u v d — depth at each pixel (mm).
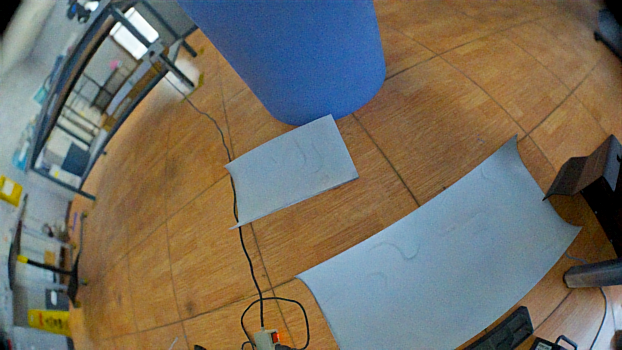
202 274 583
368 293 415
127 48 2668
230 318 498
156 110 1270
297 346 417
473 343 283
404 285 394
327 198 531
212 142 794
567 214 277
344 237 481
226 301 522
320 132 596
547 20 425
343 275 438
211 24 332
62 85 565
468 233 380
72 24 1427
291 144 613
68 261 1429
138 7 1324
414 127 516
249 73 474
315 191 538
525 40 457
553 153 334
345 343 387
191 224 674
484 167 377
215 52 1240
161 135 1044
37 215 1328
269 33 347
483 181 389
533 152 364
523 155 375
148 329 587
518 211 344
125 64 2888
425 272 388
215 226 629
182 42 1243
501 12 545
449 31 599
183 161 833
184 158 838
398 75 597
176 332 539
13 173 957
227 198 652
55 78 483
